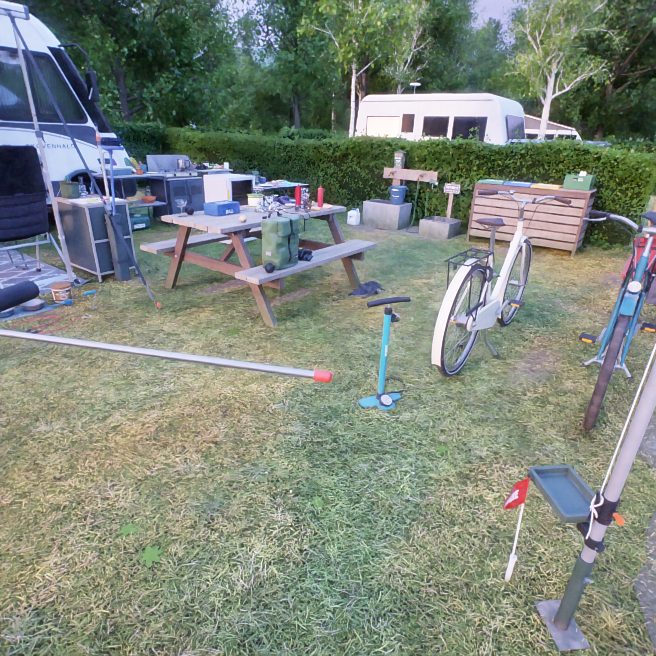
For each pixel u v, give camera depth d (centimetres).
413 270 498.5
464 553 158.6
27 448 201.7
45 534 159.7
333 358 293.9
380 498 181.3
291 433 218.7
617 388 270.9
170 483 184.9
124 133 1021.2
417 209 757.2
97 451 201.0
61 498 174.9
